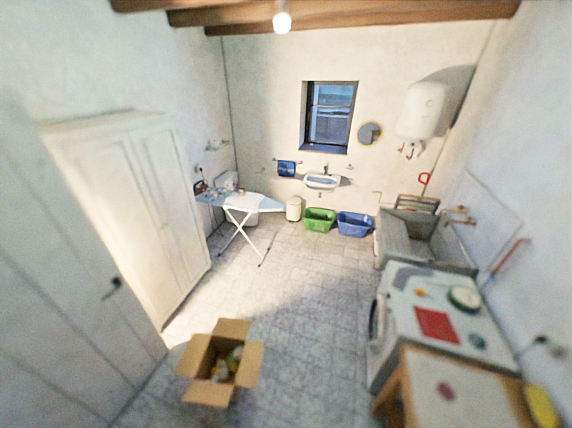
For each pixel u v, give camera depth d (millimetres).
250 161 3504
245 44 2655
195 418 1512
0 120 768
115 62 1618
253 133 3232
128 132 1385
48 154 902
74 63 1390
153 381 1693
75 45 1380
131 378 1553
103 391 1367
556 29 1262
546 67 1284
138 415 1523
